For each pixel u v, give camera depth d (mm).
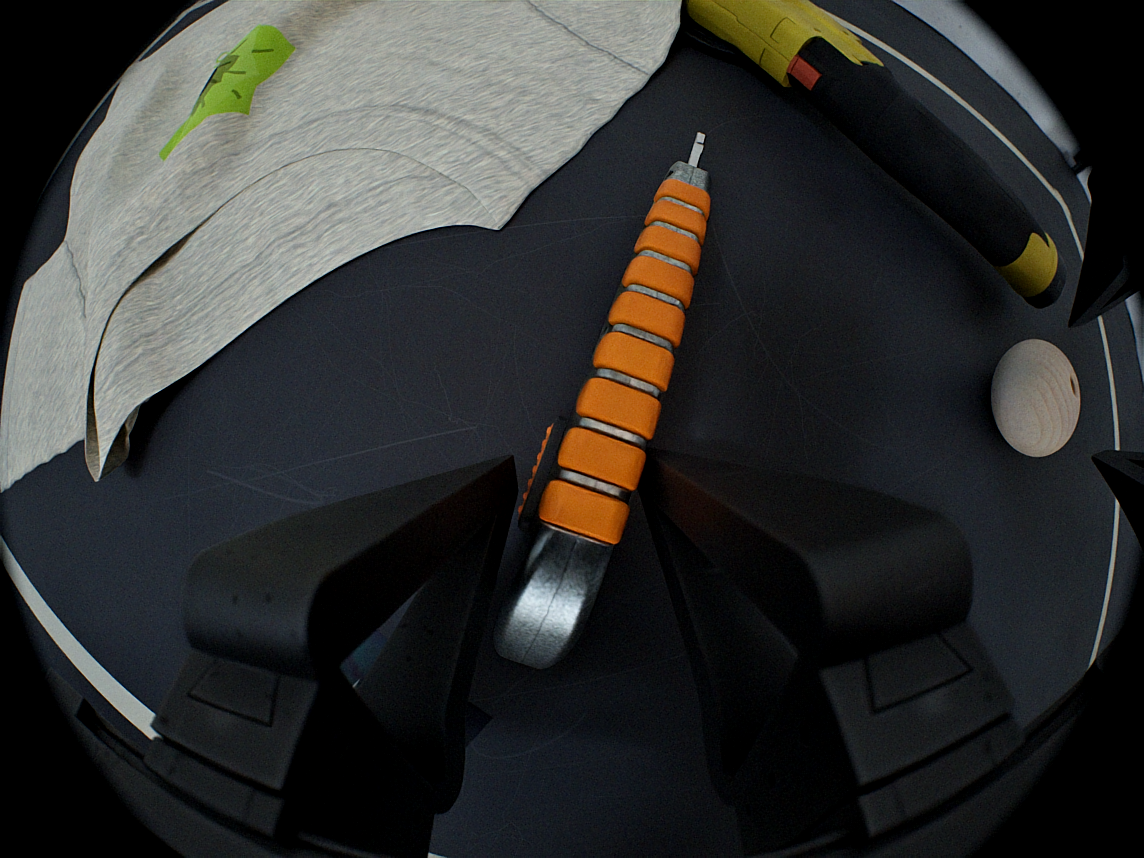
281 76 138
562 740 113
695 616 71
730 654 65
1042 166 214
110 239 107
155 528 110
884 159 134
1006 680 124
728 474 68
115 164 116
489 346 129
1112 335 184
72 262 118
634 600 121
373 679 64
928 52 215
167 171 112
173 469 114
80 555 102
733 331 136
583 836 107
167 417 117
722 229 142
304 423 121
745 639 67
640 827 108
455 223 134
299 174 134
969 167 111
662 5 153
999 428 134
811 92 135
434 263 132
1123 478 52
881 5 228
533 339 130
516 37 152
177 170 114
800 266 143
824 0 202
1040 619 131
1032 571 134
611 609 120
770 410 133
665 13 150
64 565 99
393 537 51
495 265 133
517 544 121
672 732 115
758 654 64
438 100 142
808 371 136
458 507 72
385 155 137
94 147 119
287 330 125
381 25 151
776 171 150
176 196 119
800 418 133
